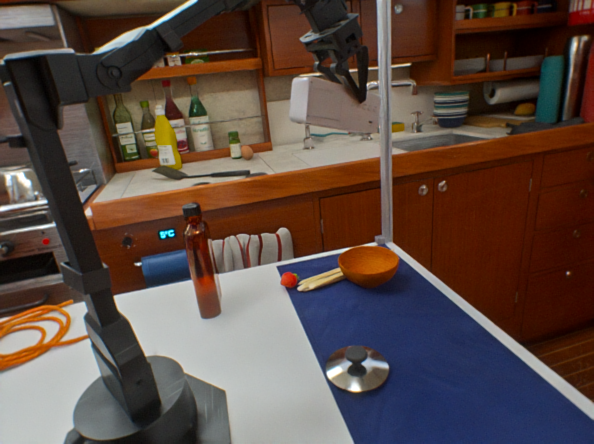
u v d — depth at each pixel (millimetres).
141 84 1431
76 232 351
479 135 1434
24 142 342
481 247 1319
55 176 331
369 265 799
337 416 480
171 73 1338
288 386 534
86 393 447
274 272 849
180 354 620
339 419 476
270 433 467
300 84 513
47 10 1028
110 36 1341
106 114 1356
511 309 1459
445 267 1304
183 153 1462
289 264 875
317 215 1110
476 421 454
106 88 325
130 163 1395
